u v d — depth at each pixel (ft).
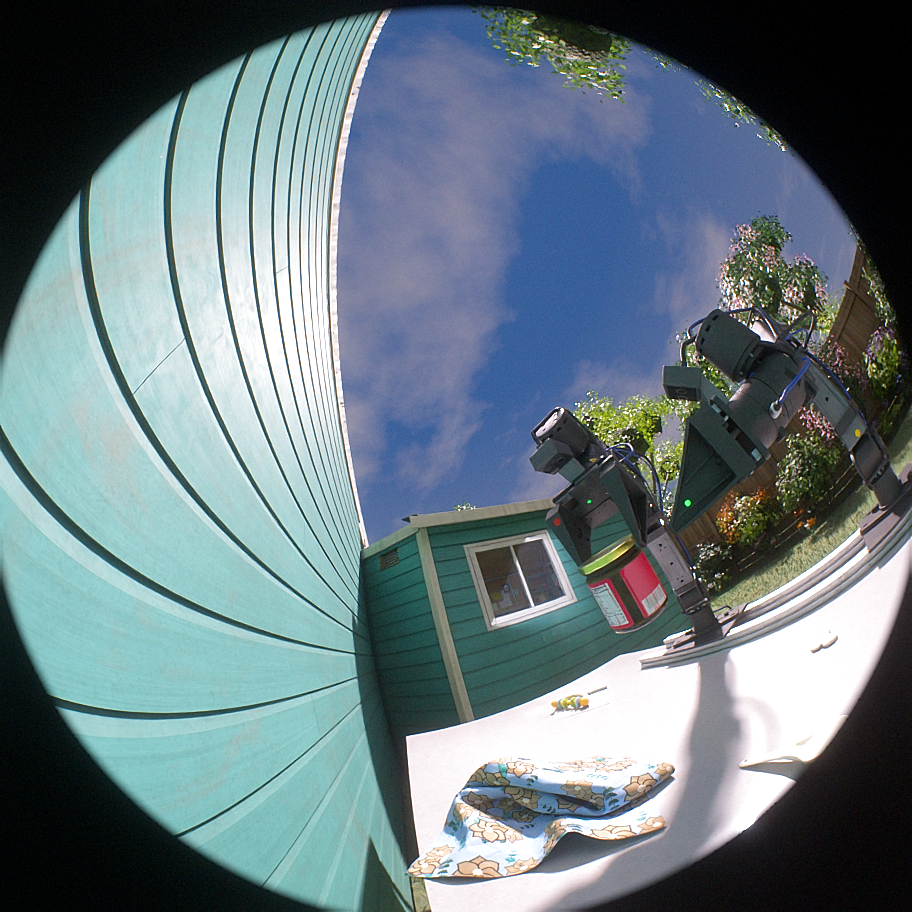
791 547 5.514
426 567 6.208
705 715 0.508
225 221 0.571
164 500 0.529
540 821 0.341
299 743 0.835
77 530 0.176
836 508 3.396
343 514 5.046
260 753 0.496
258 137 0.387
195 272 0.530
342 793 0.883
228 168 0.373
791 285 6.174
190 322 0.597
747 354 0.462
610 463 0.940
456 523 7.186
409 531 6.948
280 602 1.357
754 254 8.059
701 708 0.580
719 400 0.497
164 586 0.450
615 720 0.980
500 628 5.489
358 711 2.459
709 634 1.193
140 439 0.428
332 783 0.885
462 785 0.749
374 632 6.219
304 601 1.862
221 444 0.931
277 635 1.204
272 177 0.751
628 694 1.268
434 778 0.863
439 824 0.417
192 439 0.707
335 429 4.781
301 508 2.213
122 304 0.247
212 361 0.807
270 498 1.500
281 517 1.666
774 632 0.628
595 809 0.301
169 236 0.316
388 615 6.227
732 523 10.402
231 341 0.946
